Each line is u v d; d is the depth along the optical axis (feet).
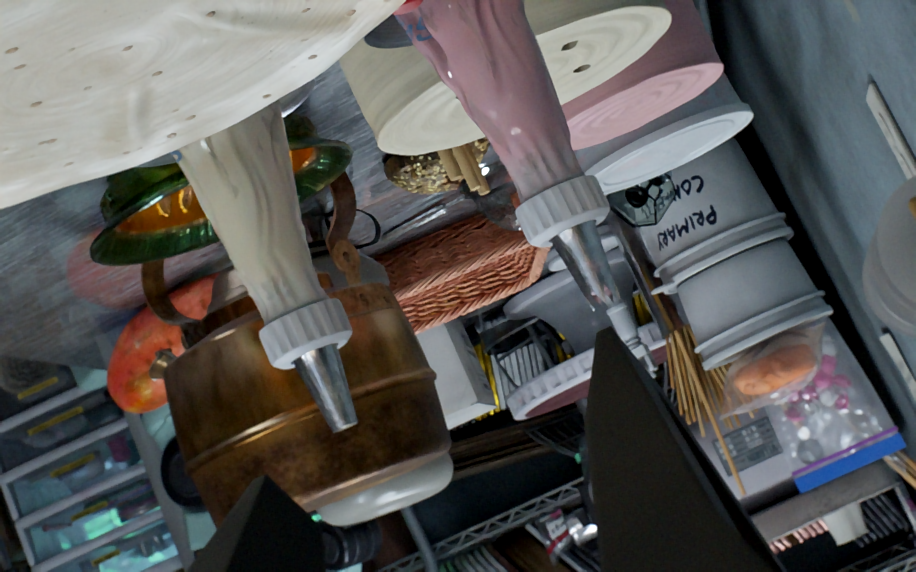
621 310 8.647
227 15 1.310
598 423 0.531
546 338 12.153
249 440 4.783
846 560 13.166
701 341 7.742
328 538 8.488
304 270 2.924
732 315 7.601
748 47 8.854
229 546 0.585
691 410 8.200
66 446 12.766
